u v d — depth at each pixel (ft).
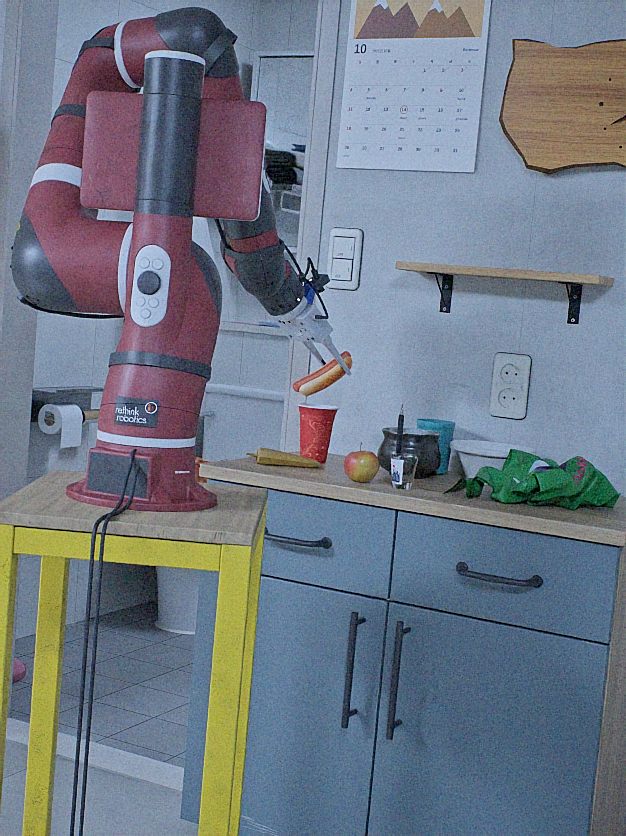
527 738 6.952
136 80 6.769
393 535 7.275
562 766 6.868
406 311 8.629
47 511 5.478
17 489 10.606
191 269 5.987
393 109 8.597
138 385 5.779
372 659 7.360
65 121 6.489
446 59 8.415
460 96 8.378
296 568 7.565
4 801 9.131
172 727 10.965
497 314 8.337
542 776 6.921
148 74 5.778
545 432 8.219
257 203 5.913
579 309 8.079
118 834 8.751
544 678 6.896
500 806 7.037
